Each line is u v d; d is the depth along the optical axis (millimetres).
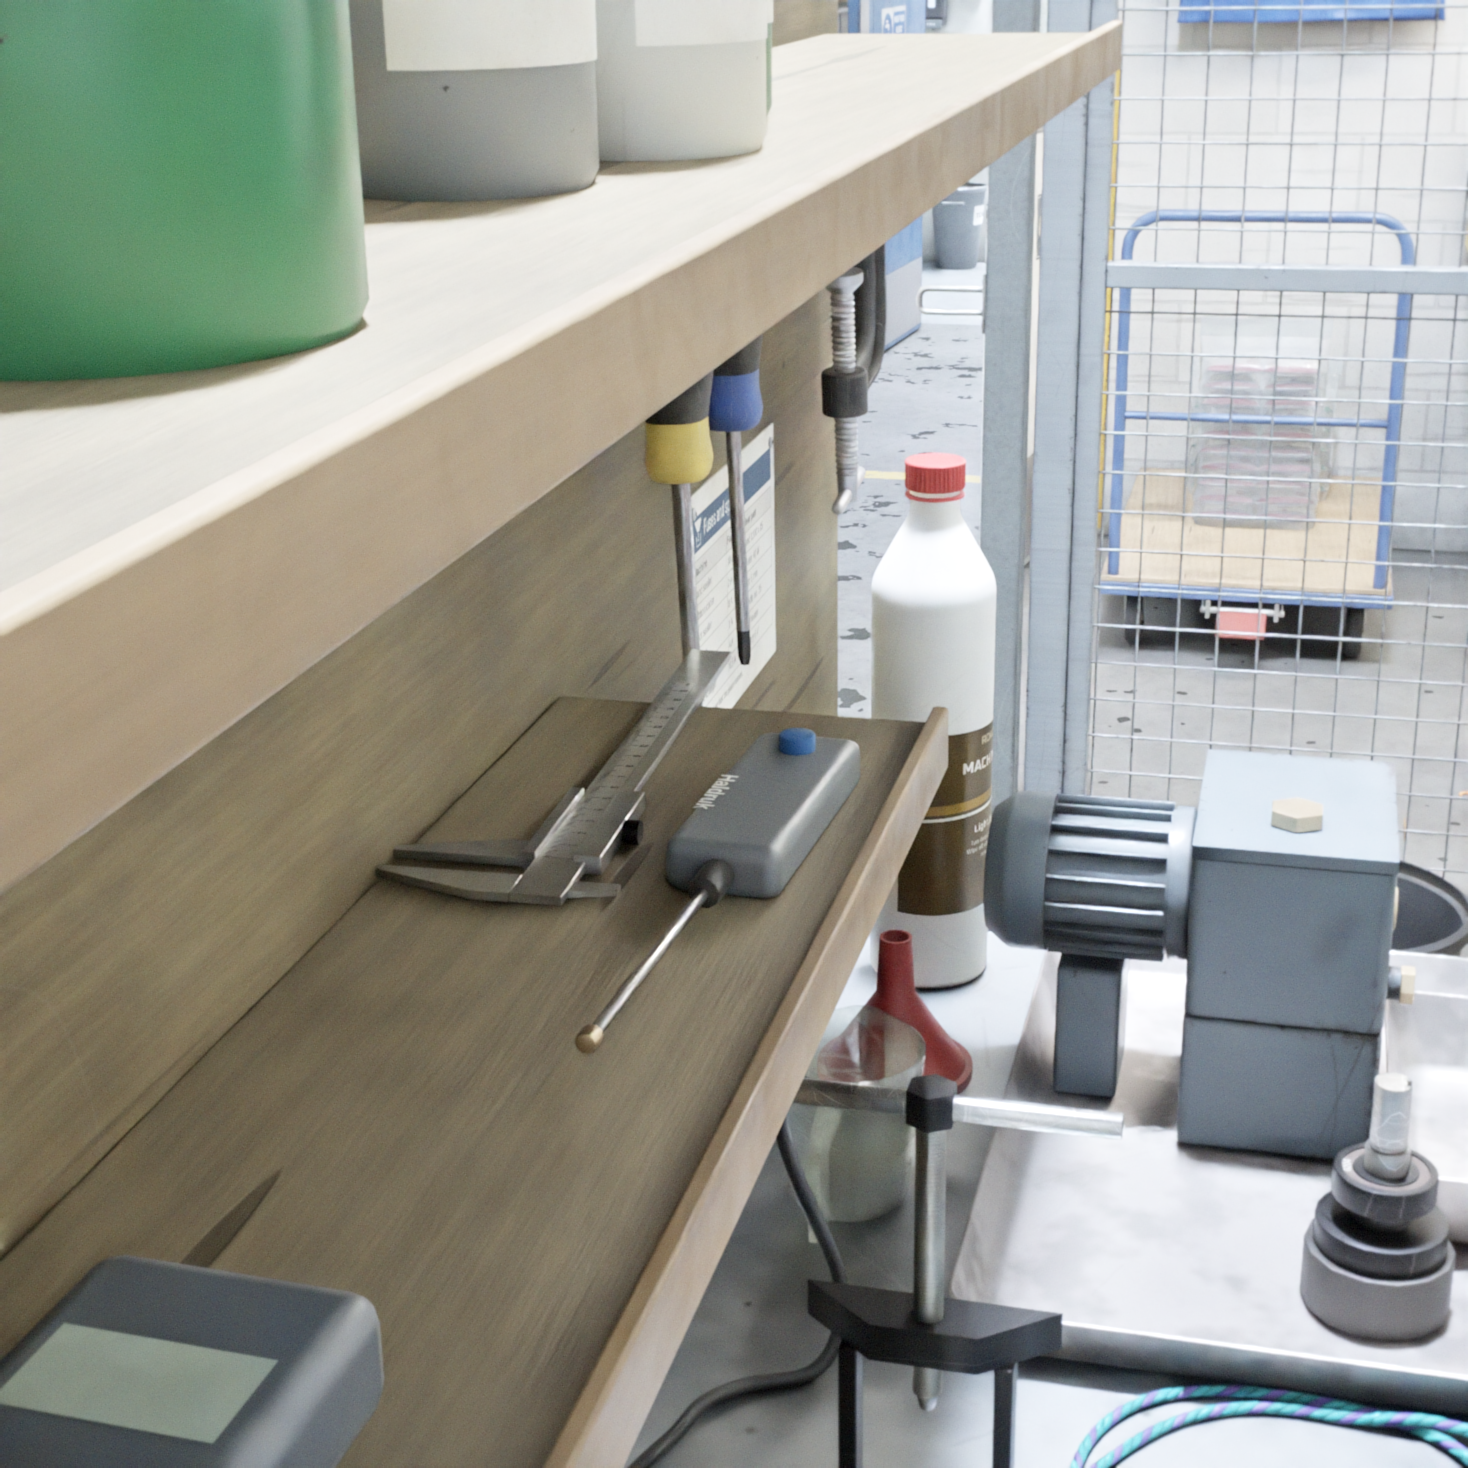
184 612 222
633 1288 471
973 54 993
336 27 338
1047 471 2793
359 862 661
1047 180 2674
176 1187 512
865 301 1181
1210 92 5320
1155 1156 1179
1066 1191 1148
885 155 556
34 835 199
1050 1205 1136
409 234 464
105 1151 528
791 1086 574
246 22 318
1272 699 4544
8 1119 486
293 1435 394
